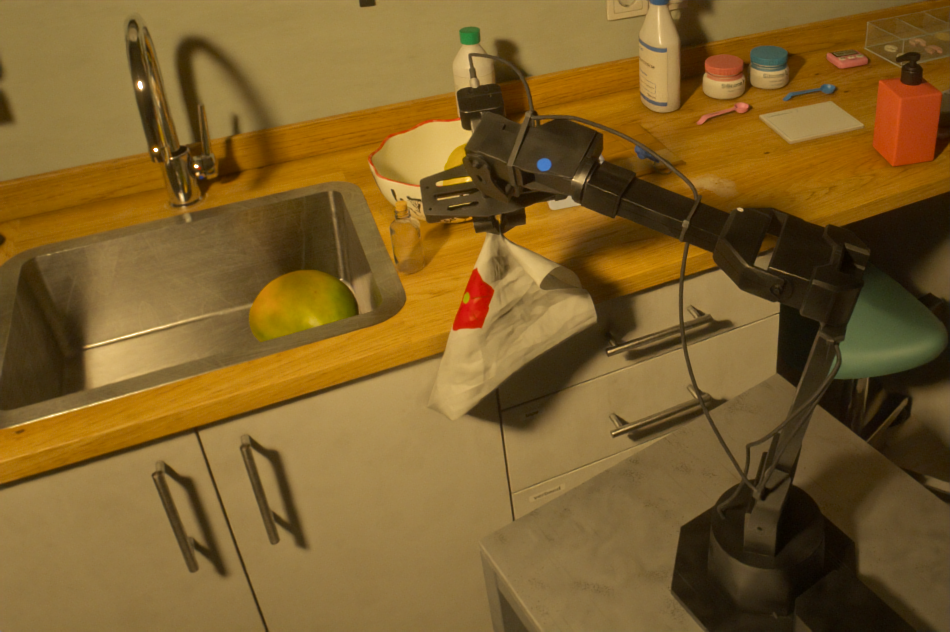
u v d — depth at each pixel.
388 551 1.220
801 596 0.939
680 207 0.848
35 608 0.990
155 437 0.975
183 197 1.347
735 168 1.497
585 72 1.708
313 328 1.109
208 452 1.030
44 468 0.923
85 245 1.254
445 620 1.325
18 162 1.309
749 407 1.264
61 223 1.305
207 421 0.999
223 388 1.011
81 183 1.340
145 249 1.297
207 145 1.353
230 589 1.116
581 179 0.839
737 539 0.970
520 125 0.863
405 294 1.177
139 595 1.053
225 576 1.105
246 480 1.069
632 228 1.331
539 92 1.676
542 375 1.237
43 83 1.289
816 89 1.758
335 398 1.089
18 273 1.188
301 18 1.443
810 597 0.938
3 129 1.283
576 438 1.314
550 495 1.332
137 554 1.032
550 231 1.320
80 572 1.003
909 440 2.153
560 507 1.102
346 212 1.377
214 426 1.022
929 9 2.093
